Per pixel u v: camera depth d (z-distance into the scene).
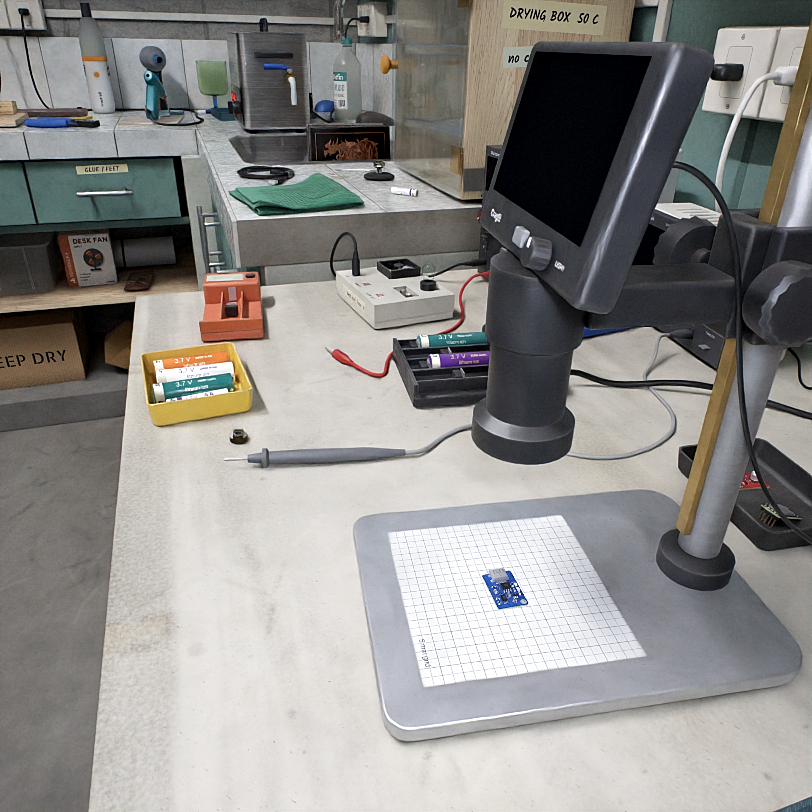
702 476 0.341
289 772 0.280
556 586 0.361
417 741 0.294
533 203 0.261
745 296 0.265
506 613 0.343
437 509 0.419
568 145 0.239
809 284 0.250
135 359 0.637
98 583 1.413
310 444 0.509
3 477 1.745
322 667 0.328
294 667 0.327
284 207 0.874
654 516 0.417
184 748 0.289
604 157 0.213
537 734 0.298
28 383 1.998
